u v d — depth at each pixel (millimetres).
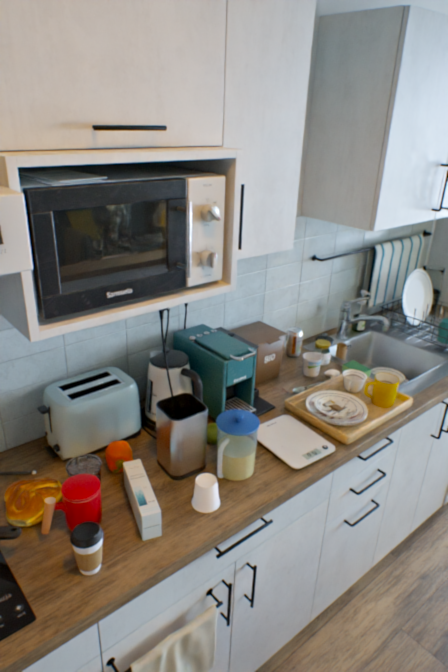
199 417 1301
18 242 797
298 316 2111
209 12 1027
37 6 826
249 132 1200
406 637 1909
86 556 1028
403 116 1573
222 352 1498
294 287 2028
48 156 851
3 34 808
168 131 1059
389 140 1568
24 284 899
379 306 2519
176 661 1217
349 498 1691
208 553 1253
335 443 1518
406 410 1700
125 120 990
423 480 2116
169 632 1261
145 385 1690
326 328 2279
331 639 1892
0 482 1316
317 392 1730
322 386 1788
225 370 1484
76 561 1059
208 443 1498
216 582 1325
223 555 1302
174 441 1292
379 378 1727
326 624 1947
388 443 1662
